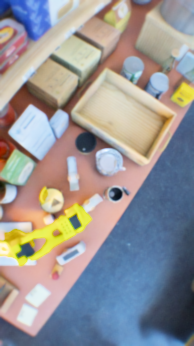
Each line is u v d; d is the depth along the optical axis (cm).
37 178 72.6
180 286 171.6
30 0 27.2
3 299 63.9
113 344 157.2
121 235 169.3
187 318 169.2
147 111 80.1
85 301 159.1
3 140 56.9
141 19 86.1
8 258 66.9
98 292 161.5
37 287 68.1
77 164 75.1
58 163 74.2
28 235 47.8
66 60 66.6
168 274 171.2
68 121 76.2
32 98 75.2
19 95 74.6
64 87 65.5
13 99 74.1
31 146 55.0
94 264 163.8
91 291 160.8
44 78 64.8
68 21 39.5
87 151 65.7
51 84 64.9
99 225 74.0
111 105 78.3
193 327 168.9
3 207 69.8
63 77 65.8
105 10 84.1
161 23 62.5
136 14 86.1
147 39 74.5
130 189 76.8
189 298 171.5
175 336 165.6
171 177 180.3
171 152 182.7
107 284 163.3
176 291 170.6
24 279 68.0
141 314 164.1
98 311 159.5
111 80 76.6
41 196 57.6
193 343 146.0
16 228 68.5
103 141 77.3
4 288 64.5
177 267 173.0
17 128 48.5
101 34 69.5
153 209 175.2
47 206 59.5
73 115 70.0
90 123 68.6
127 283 165.7
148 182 177.0
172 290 170.2
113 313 161.0
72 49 67.3
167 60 78.8
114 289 163.6
